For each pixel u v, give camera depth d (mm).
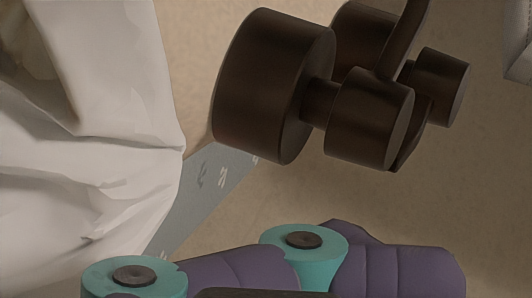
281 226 195
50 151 215
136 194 229
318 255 186
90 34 193
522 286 955
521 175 946
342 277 187
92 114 206
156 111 221
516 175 947
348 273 187
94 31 193
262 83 259
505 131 946
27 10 183
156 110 221
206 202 787
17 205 230
